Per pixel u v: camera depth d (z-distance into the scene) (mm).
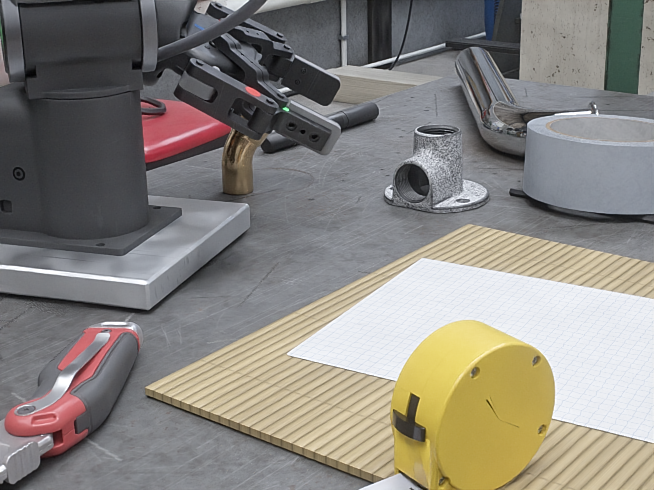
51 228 660
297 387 516
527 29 3207
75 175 642
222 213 708
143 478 455
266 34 803
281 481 451
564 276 637
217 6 794
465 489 421
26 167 657
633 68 1117
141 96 2819
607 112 1020
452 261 663
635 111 1021
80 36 620
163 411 508
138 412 507
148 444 480
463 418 410
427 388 411
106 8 621
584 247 694
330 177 846
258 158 900
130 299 609
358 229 734
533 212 759
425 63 5693
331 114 970
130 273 614
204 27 748
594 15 3073
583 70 3137
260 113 690
